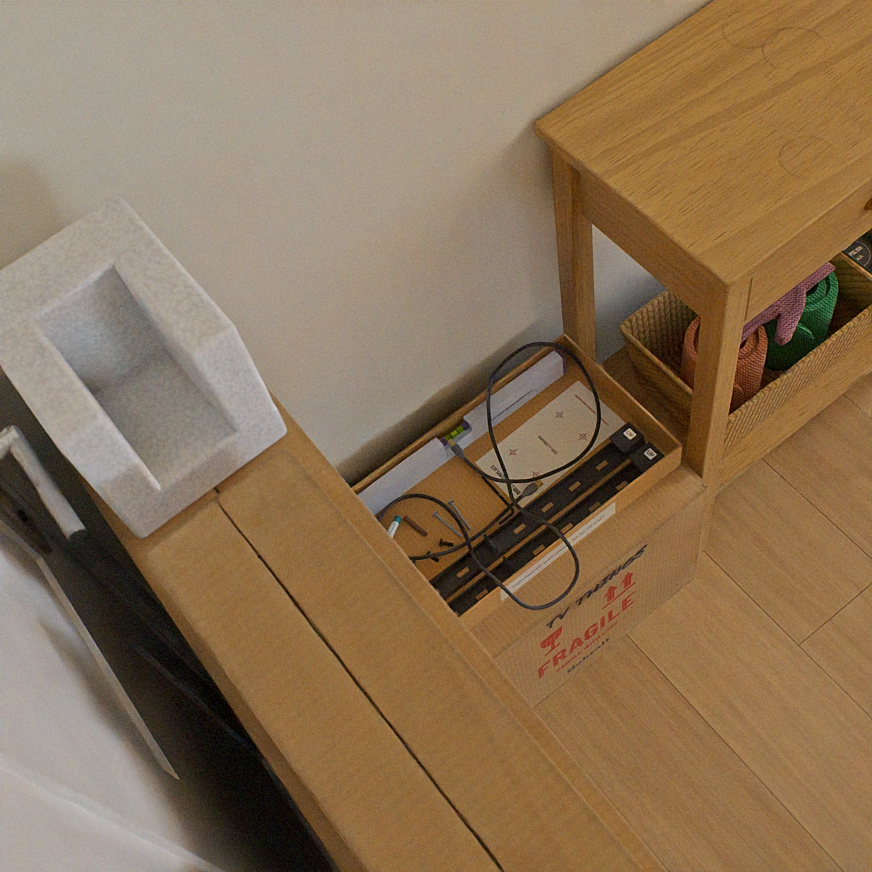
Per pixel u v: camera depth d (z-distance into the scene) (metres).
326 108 1.141
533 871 0.668
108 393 0.954
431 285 1.464
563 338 1.666
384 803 0.698
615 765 1.729
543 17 1.249
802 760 1.695
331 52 1.095
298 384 1.430
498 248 1.501
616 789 1.712
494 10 1.194
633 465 1.597
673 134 1.300
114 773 0.676
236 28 1.008
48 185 0.998
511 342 1.692
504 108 1.314
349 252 1.316
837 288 1.683
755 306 1.310
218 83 1.037
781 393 1.694
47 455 1.232
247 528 0.804
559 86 1.349
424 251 1.405
